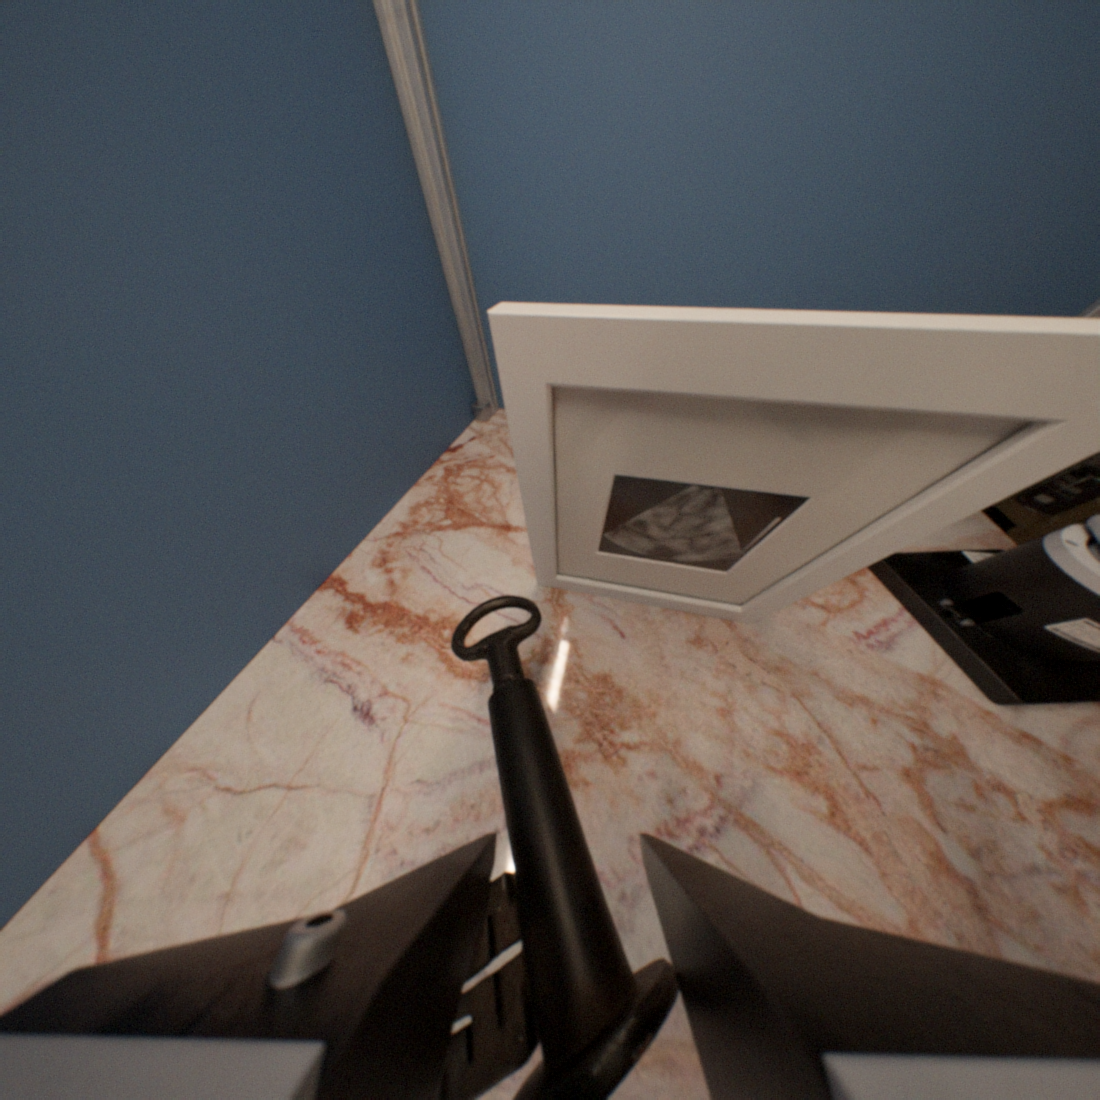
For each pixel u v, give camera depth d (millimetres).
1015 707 189
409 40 213
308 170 189
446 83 239
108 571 143
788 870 143
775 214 251
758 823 154
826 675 203
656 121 229
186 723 185
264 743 181
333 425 240
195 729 187
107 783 157
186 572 171
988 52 180
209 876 145
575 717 188
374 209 237
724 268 286
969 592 214
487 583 258
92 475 133
